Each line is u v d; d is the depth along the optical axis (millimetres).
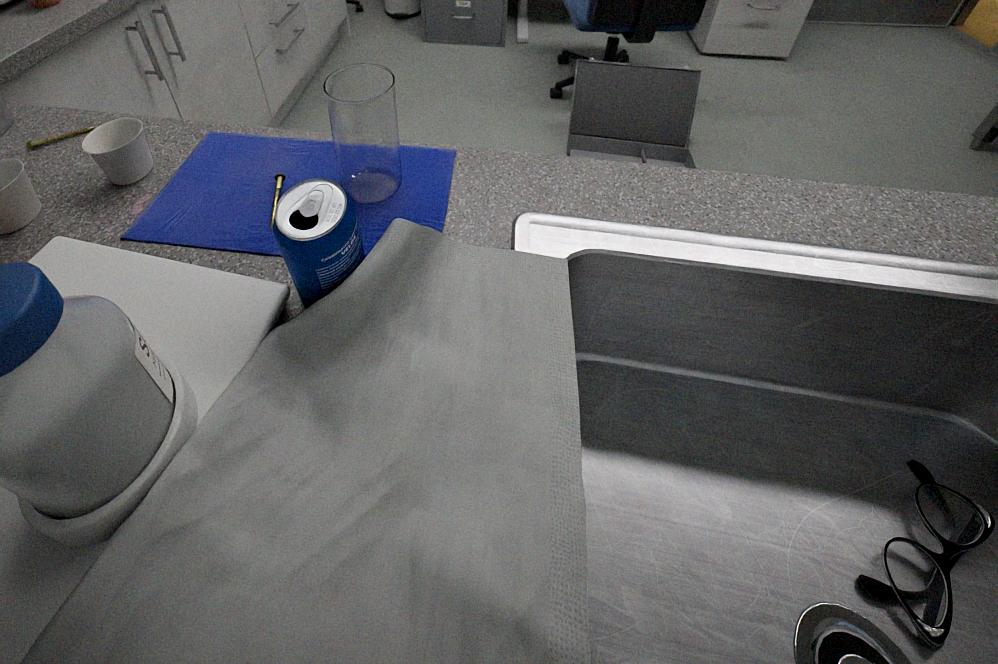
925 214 466
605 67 1731
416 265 408
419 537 276
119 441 252
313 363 353
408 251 387
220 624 249
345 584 261
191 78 1331
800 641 344
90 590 240
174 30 1190
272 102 1809
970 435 446
